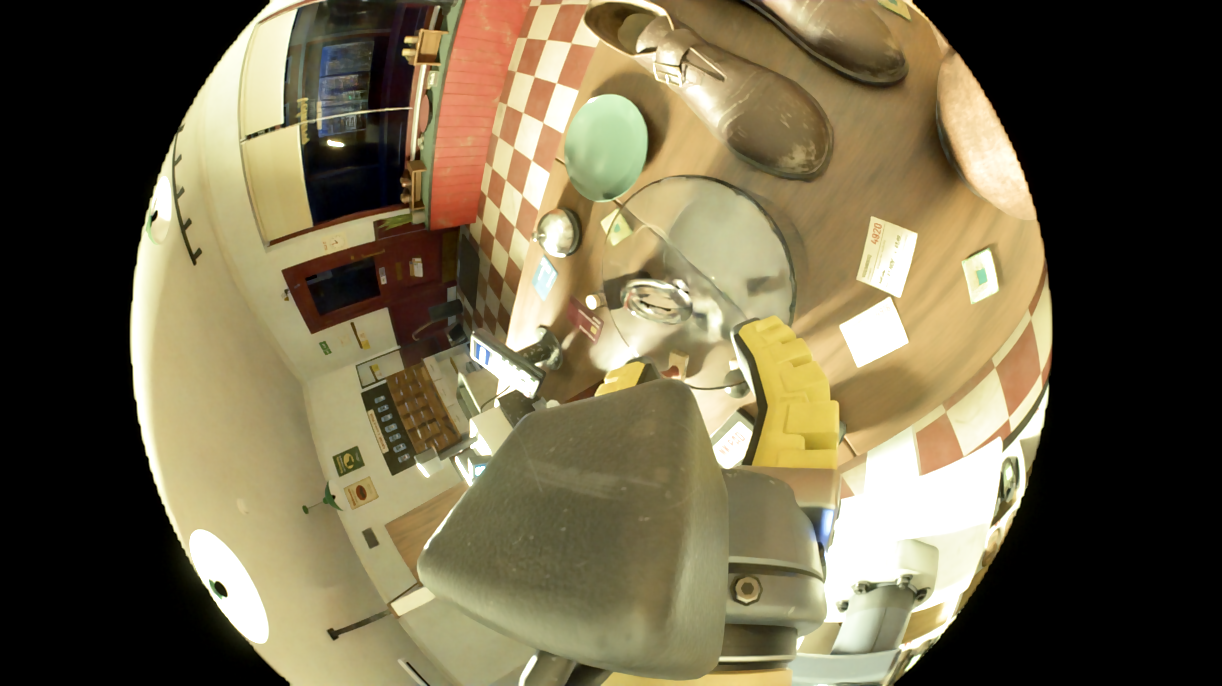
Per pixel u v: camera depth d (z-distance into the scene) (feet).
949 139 0.188
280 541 2.742
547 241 1.420
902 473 0.778
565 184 1.409
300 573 2.700
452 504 5.434
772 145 0.588
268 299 5.766
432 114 5.409
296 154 4.089
